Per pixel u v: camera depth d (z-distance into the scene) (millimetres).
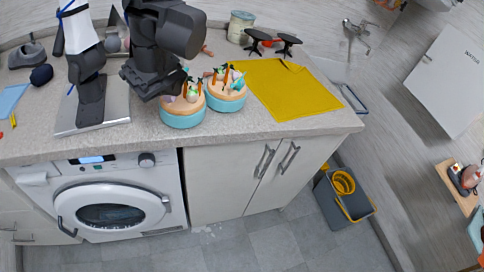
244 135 517
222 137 489
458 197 752
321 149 825
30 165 289
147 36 232
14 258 375
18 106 261
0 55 256
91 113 343
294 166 857
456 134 859
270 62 798
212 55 678
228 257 1077
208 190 740
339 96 821
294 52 963
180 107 411
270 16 927
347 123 709
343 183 1609
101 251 795
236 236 1176
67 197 403
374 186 1558
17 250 428
